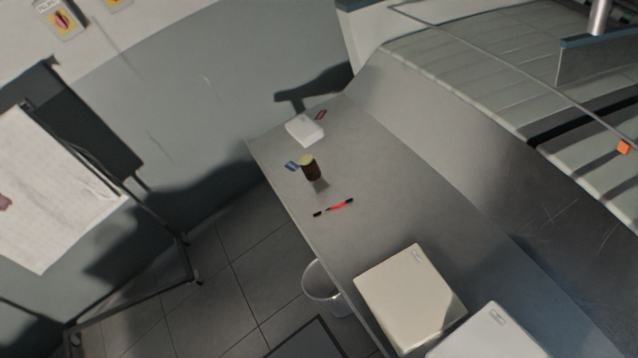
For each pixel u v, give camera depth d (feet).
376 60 5.025
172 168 5.481
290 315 6.077
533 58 4.771
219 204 6.946
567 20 5.438
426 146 4.619
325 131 4.949
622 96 4.455
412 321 3.724
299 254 6.519
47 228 3.572
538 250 4.032
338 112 5.126
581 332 3.773
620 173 3.827
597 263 3.763
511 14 5.474
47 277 4.799
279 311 6.107
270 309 6.122
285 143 4.891
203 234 6.798
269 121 6.252
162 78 4.126
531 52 4.850
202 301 6.204
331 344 5.858
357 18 4.418
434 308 3.774
